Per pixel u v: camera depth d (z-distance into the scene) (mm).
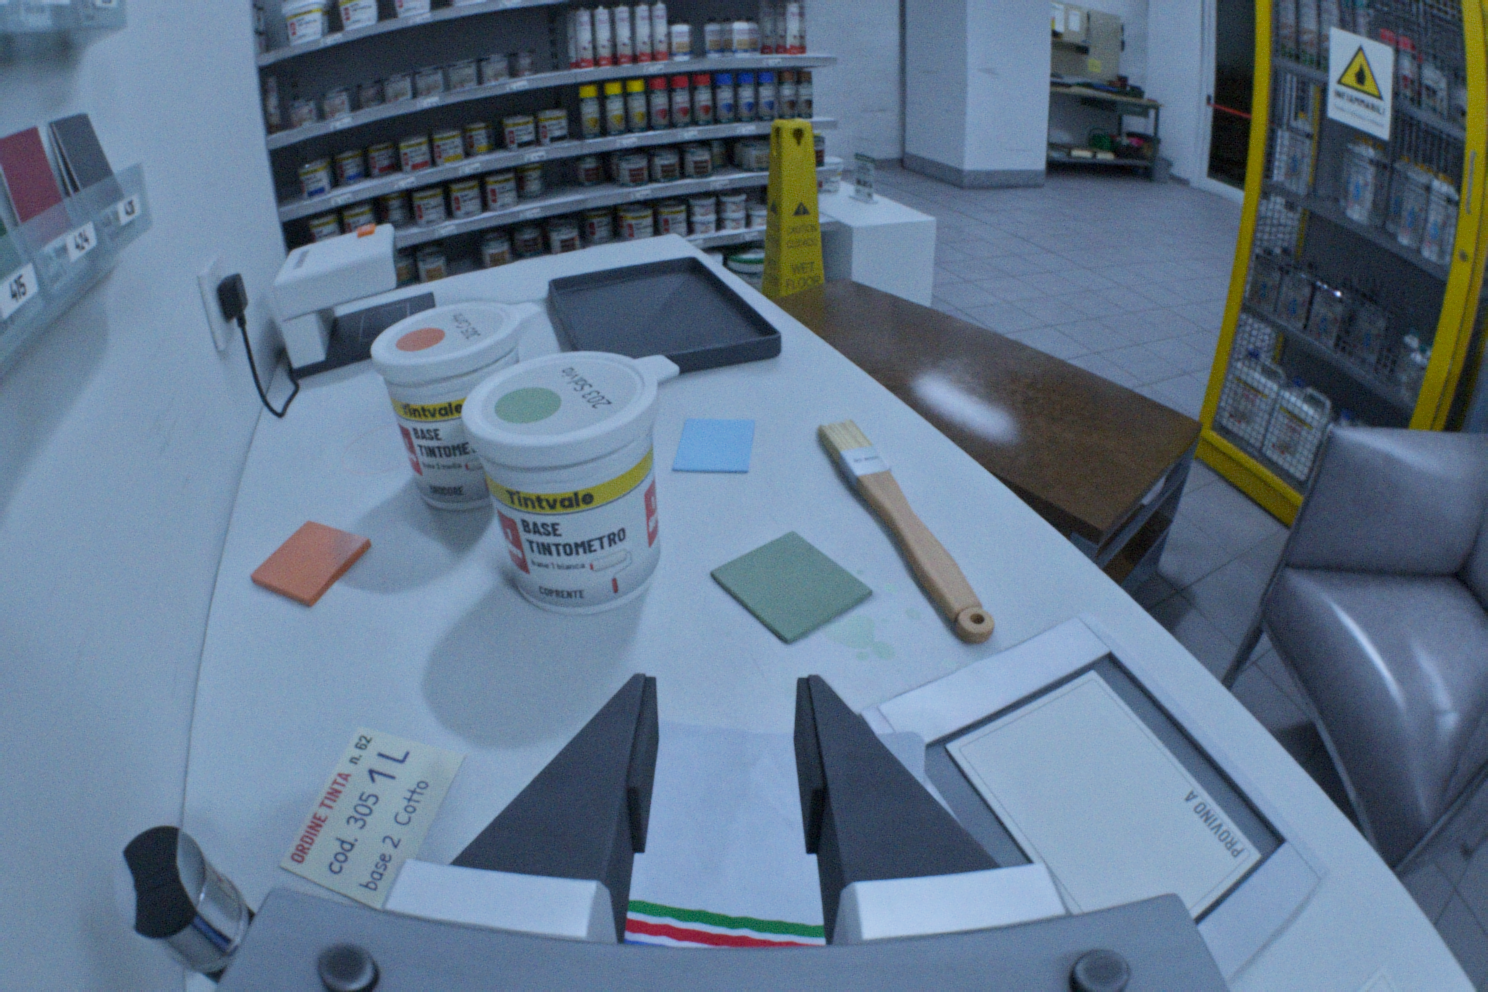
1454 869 837
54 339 292
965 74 4891
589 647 452
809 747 118
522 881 80
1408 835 671
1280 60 1379
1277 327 1782
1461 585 967
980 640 434
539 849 90
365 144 2393
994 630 448
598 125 2397
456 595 492
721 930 300
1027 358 1823
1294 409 1806
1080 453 1453
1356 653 927
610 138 2423
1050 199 5304
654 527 483
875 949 61
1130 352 2915
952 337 1929
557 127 2345
